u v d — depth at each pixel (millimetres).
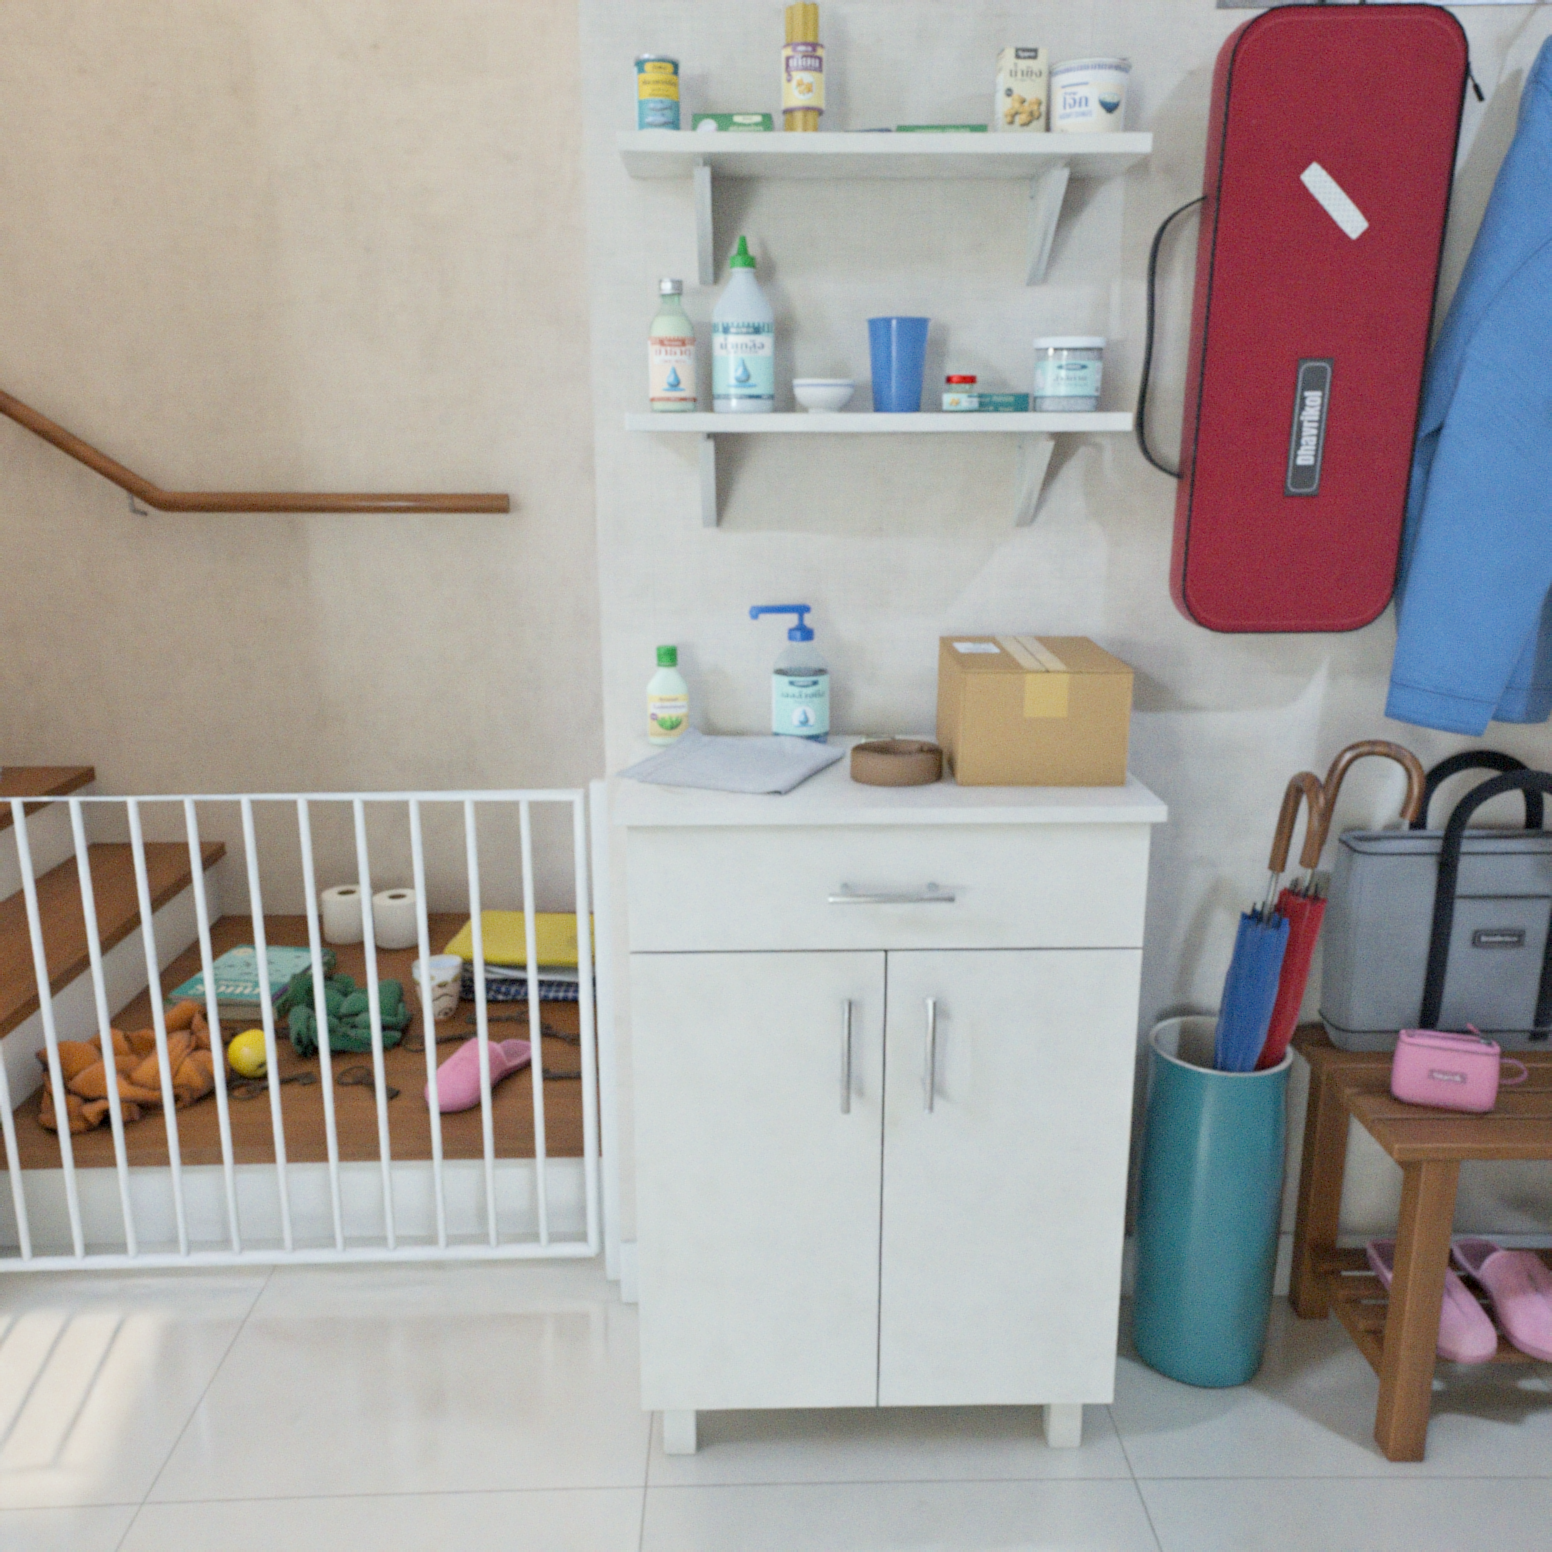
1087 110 1560
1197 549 1716
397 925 2932
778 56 1637
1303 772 1584
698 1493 1694
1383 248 1622
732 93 1645
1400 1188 2047
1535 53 1661
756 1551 1609
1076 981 1556
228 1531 1645
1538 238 1614
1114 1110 1598
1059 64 1563
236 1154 2152
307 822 1919
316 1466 1742
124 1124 2220
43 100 2714
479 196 2776
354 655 3004
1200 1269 1829
